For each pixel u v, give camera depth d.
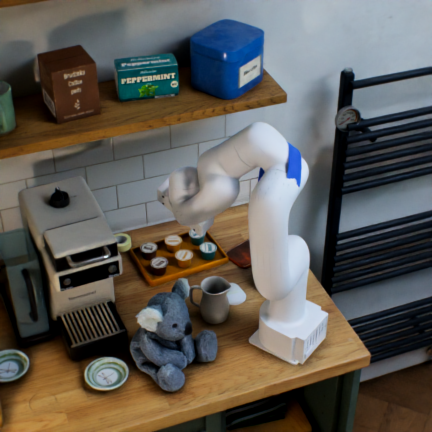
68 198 1.938
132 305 2.096
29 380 1.904
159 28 2.029
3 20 1.879
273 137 1.701
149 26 2.017
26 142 1.832
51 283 1.939
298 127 2.353
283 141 1.714
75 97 1.871
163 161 2.243
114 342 1.955
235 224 2.348
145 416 1.826
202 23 2.063
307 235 2.604
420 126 2.369
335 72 2.292
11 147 1.817
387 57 2.327
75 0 1.914
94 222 1.864
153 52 2.060
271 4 2.102
